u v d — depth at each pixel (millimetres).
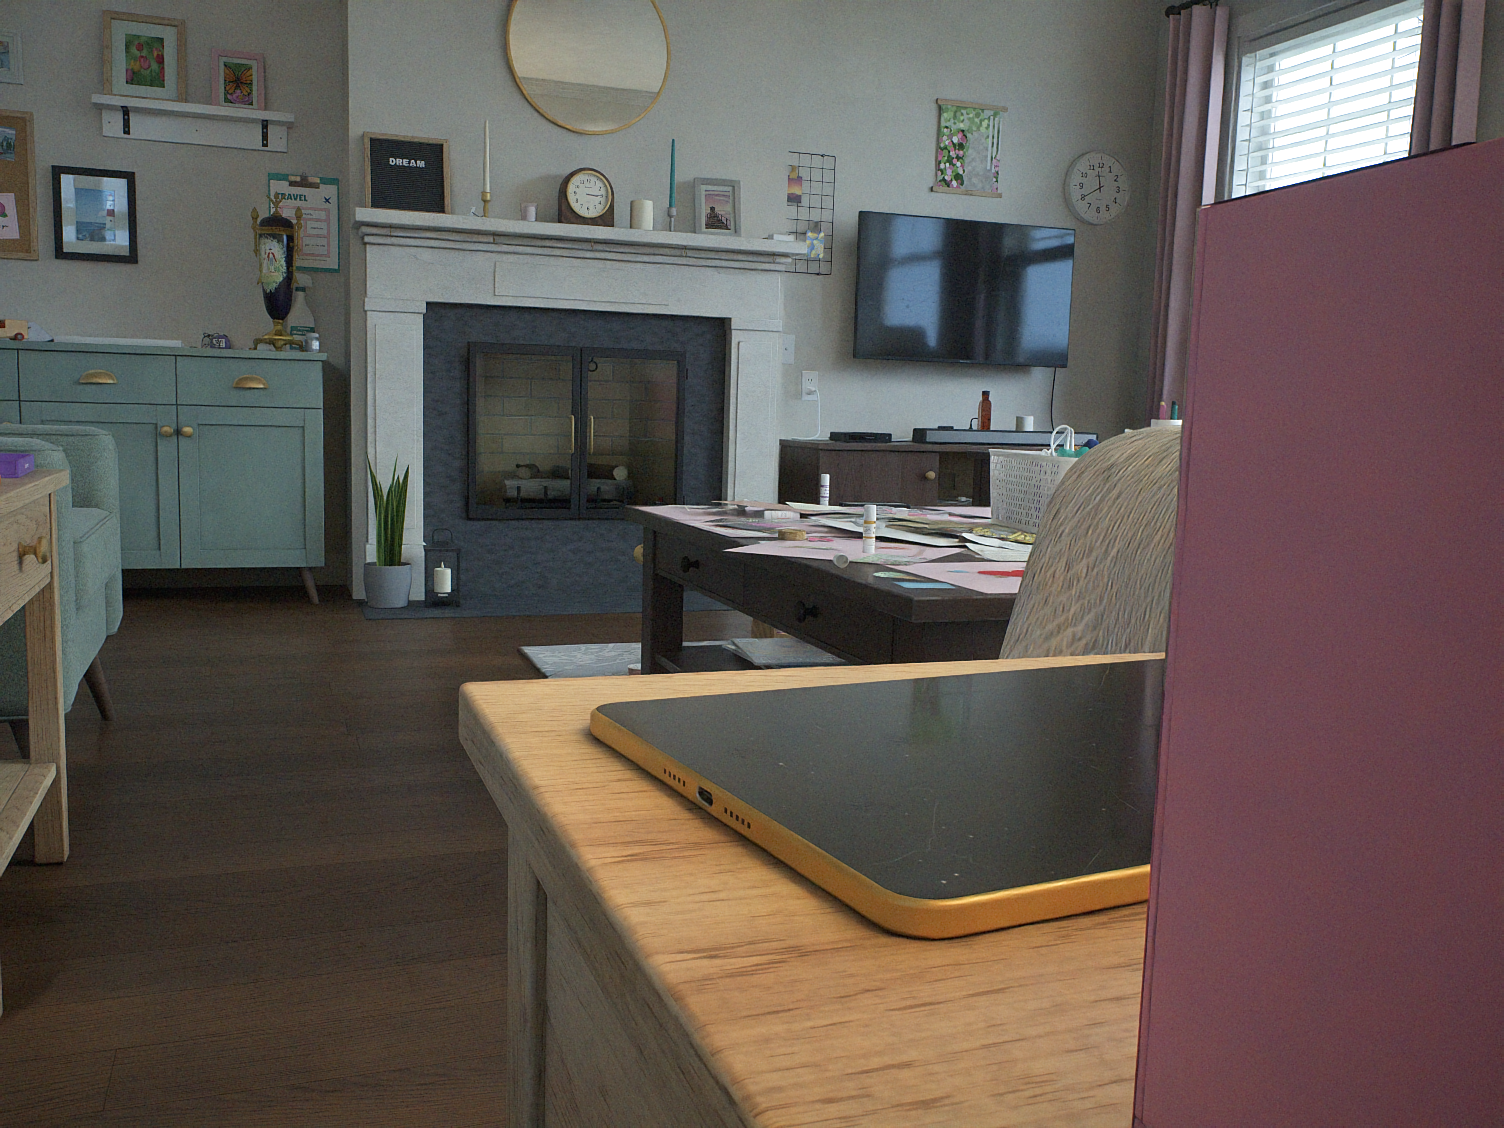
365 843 2012
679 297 4570
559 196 4375
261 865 1906
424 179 4258
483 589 4527
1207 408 168
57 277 4290
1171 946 176
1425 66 4111
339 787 2293
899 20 5174
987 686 445
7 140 4180
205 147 4390
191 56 4341
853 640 1897
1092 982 234
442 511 4445
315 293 4566
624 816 319
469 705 439
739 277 4635
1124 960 243
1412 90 4407
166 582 4508
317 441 4200
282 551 4206
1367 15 4558
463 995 1512
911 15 5189
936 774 335
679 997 223
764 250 4507
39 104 4210
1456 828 128
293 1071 1332
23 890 1784
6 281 4242
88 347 3931
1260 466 157
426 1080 1322
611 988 261
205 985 1517
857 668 509
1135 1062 205
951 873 264
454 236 4230
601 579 4666
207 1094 1283
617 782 347
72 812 2115
